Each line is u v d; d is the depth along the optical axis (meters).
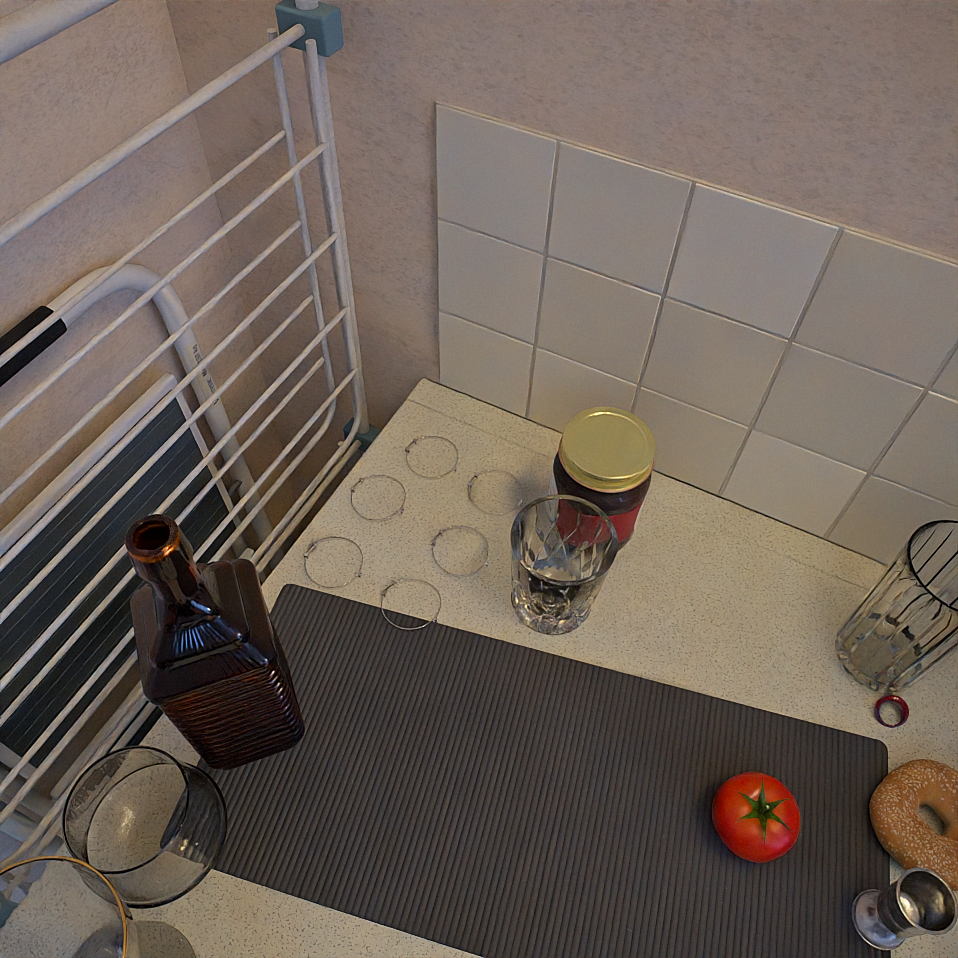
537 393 0.766
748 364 0.625
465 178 0.623
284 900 0.539
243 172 0.741
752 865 0.557
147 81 0.654
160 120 0.466
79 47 0.585
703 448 0.715
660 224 0.573
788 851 0.564
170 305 0.741
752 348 0.613
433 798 0.578
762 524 0.736
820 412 0.626
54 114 0.589
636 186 0.560
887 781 0.579
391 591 0.683
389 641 0.651
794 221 0.524
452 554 0.706
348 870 0.548
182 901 0.536
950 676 0.652
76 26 0.576
